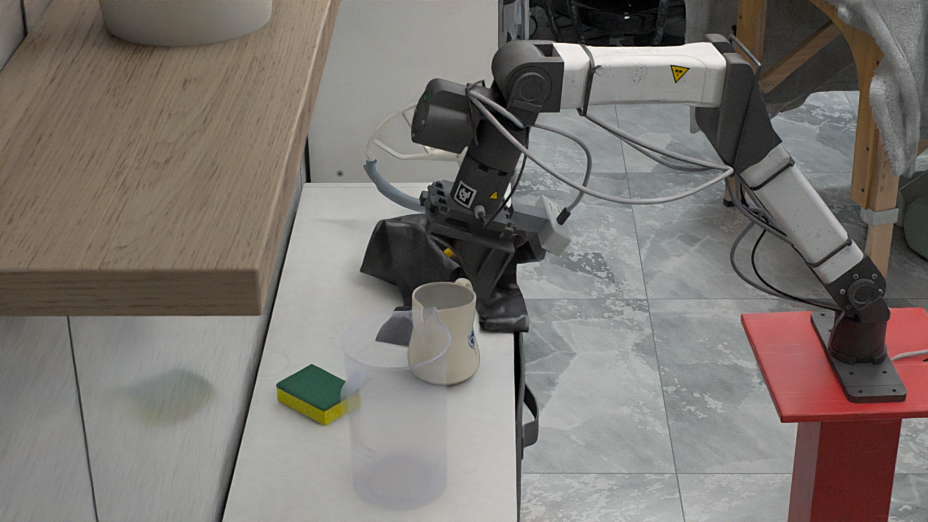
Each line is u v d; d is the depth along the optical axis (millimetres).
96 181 803
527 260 2091
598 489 2719
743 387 2991
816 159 3867
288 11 1020
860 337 1941
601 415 2915
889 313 1918
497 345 1955
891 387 1913
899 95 2769
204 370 1596
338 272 2121
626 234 3536
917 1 2741
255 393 1867
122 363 1246
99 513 1166
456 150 1741
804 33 3585
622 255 3451
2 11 945
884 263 3118
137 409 1298
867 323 1931
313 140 2419
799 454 2086
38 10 1012
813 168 3823
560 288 3328
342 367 1915
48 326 1041
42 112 881
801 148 3924
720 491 2711
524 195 3713
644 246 3486
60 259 731
